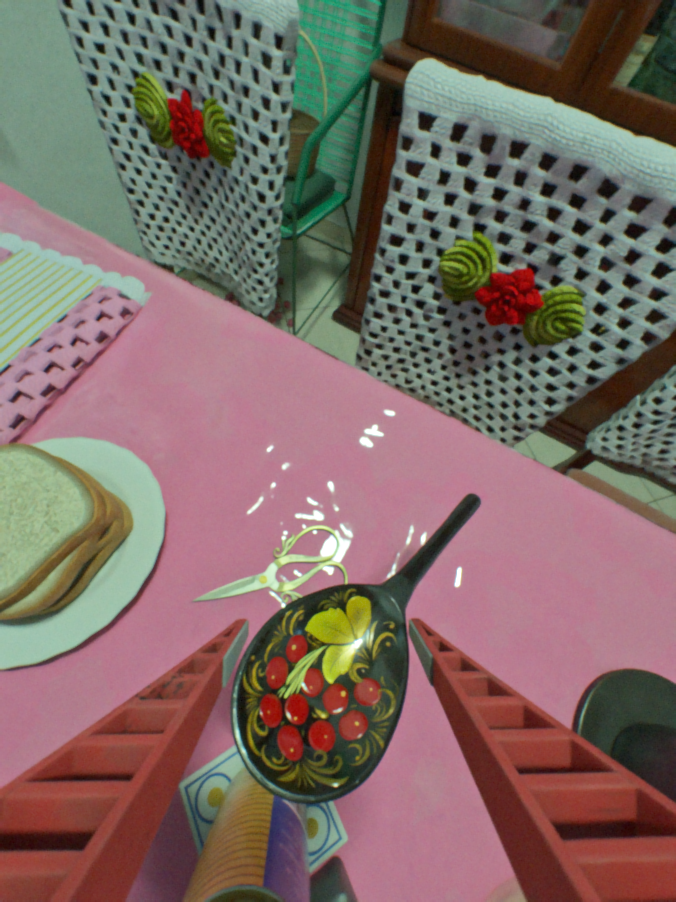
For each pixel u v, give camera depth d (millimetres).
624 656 306
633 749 252
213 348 393
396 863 229
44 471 250
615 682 288
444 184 423
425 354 617
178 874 214
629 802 61
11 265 393
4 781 222
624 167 337
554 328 471
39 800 58
